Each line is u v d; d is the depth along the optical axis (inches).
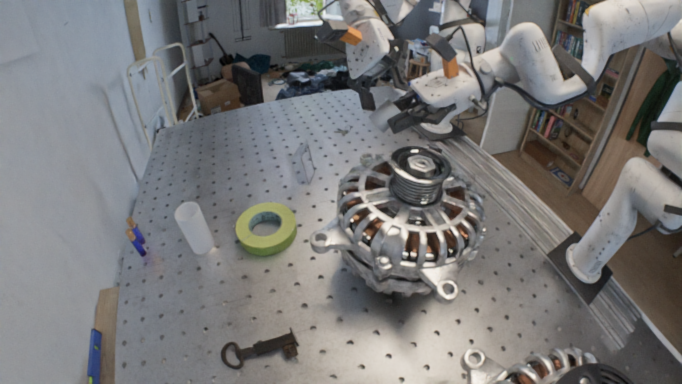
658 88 43.27
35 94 23.77
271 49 183.63
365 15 18.26
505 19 97.62
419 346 17.32
